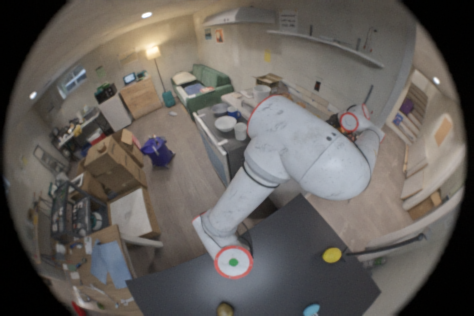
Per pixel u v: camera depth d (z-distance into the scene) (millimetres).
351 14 318
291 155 198
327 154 162
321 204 1420
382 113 562
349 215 1264
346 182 151
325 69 818
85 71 1459
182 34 2228
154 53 2050
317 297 317
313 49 790
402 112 1980
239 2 956
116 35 1329
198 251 1186
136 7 582
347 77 693
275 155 223
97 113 1916
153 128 2505
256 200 294
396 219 994
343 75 713
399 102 1746
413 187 955
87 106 1917
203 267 476
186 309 320
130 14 698
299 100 1190
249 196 288
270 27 961
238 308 336
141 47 1971
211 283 425
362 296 214
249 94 1269
